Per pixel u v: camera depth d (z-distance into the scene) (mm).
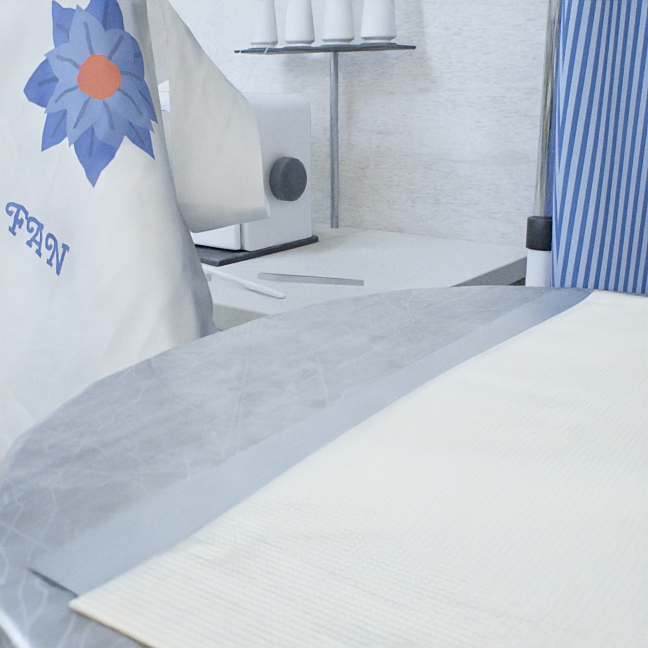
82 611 82
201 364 157
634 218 591
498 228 1336
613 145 575
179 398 140
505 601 83
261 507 102
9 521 100
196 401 138
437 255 1243
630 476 110
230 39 1595
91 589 86
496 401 136
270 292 999
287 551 92
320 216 1557
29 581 88
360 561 90
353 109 1457
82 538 96
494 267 1158
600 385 143
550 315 188
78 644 78
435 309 195
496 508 101
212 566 89
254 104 1192
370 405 135
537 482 108
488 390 141
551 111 846
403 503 103
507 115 1283
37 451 120
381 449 118
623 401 136
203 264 1086
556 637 77
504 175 1309
